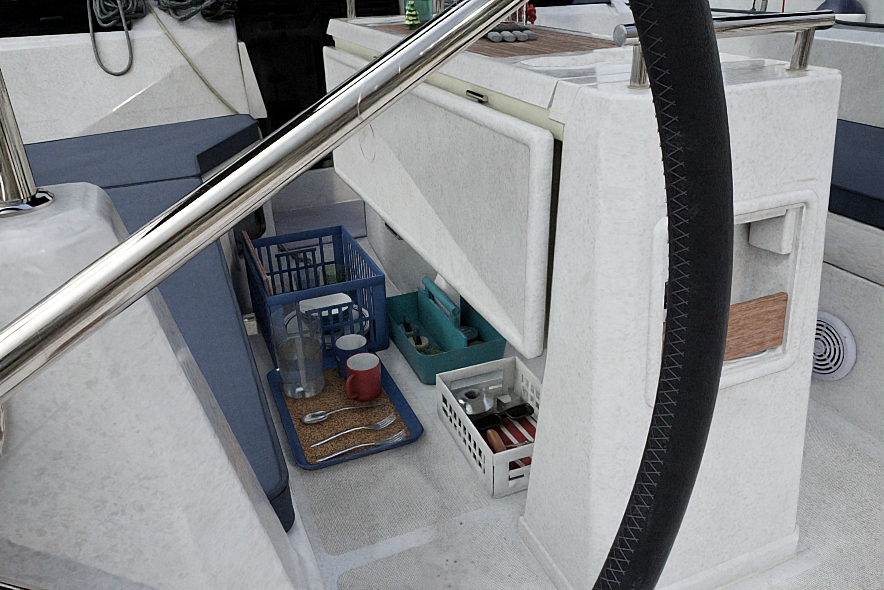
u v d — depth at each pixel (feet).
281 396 5.362
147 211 4.496
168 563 1.322
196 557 1.346
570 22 8.653
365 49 5.170
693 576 3.561
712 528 3.506
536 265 3.132
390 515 4.210
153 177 5.242
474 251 3.737
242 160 0.840
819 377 4.995
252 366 2.766
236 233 6.947
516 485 4.336
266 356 5.928
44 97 6.571
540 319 3.274
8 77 6.479
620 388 2.966
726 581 3.674
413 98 4.137
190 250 0.836
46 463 1.167
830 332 4.846
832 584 3.682
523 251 3.203
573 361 3.122
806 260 3.128
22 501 1.172
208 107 7.274
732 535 3.591
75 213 1.136
